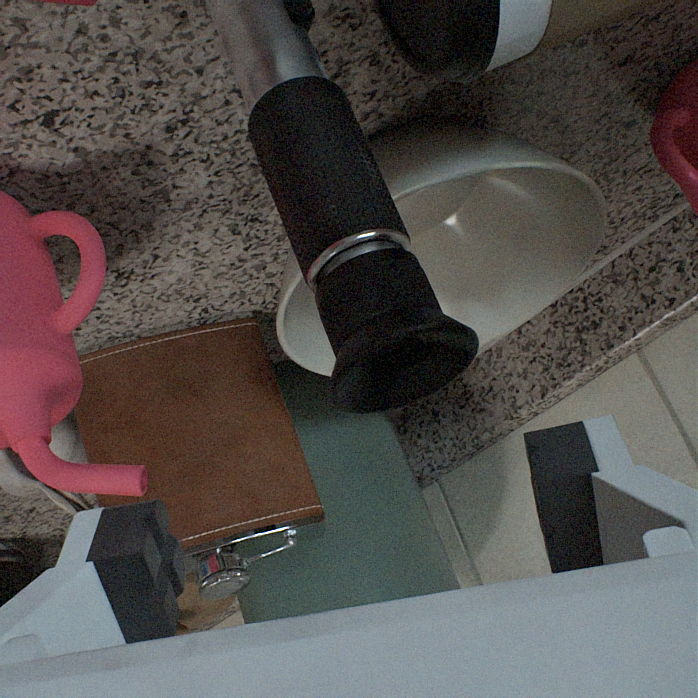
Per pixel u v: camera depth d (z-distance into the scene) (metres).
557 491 0.168
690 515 0.150
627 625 0.125
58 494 0.555
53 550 0.730
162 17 0.379
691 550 0.144
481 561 0.671
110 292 0.505
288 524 0.499
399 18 0.372
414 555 0.565
